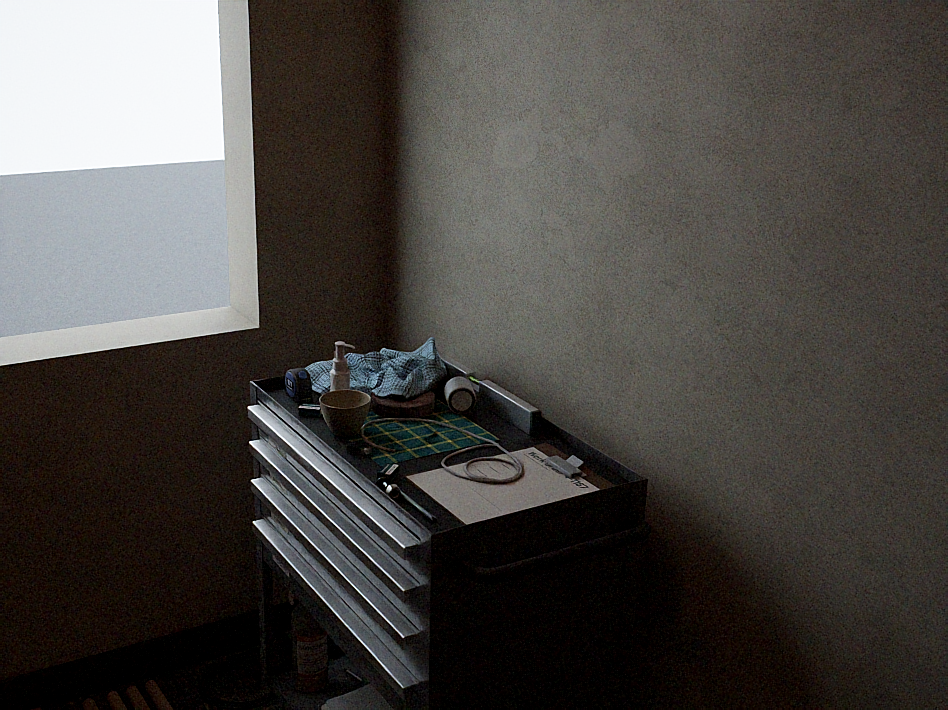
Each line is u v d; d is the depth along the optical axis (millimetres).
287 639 3117
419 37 2713
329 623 2321
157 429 2848
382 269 3045
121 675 2985
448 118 2657
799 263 1819
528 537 1989
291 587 2478
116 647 2967
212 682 3017
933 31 1555
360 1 2792
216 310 3031
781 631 1980
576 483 2111
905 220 1639
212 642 3100
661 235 2089
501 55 2436
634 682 2370
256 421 2429
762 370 1924
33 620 2827
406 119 2826
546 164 2357
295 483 2305
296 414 2389
